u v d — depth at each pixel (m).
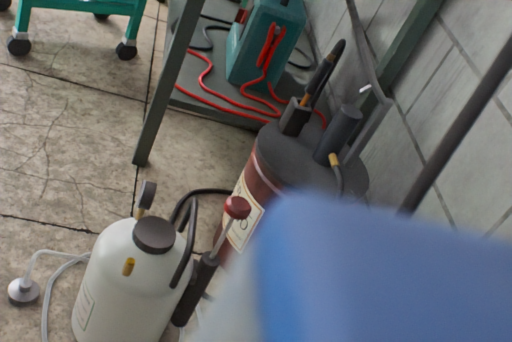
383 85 1.486
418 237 0.196
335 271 0.168
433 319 0.168
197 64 1.700
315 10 2.250
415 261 0.185
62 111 1.664
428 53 1.386
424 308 0.170
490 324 0.176
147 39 2.159
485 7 1.217
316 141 1.373
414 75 1.422
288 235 0.179
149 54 2.083
